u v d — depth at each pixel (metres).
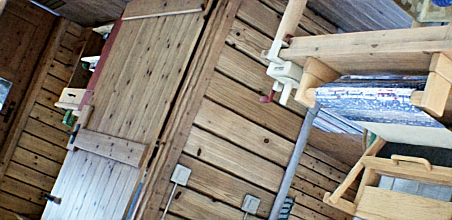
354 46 1.562
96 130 3.439
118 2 4.468
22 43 5.427
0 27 5.316
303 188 7.098
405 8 2.113
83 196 3.237
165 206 2.845
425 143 1.665
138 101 3.186
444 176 1.537
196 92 2.894
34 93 5.441
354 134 5.716
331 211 7.338
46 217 3.500
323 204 7.267
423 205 1.625
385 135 1.749
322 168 7.236
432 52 1.348
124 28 3.722
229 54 2.995
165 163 2.823
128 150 3.008
